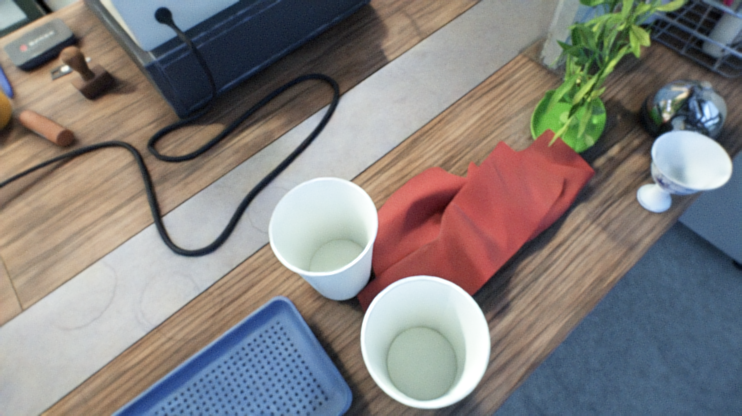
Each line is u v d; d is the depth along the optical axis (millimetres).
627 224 465
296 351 423
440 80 588
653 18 599
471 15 648
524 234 452
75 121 607
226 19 536
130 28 489
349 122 565
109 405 416
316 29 640
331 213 432
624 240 457
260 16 563
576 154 489
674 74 562
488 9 651
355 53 630
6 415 418
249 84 616
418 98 576
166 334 445
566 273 444
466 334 359
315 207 419
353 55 628
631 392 1179
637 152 508
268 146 556
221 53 560
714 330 1240
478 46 615
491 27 632
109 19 553
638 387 1184
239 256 482
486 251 428
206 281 471
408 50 627
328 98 591
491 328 423
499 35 622
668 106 491
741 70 556
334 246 467
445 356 403
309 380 409
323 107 585
